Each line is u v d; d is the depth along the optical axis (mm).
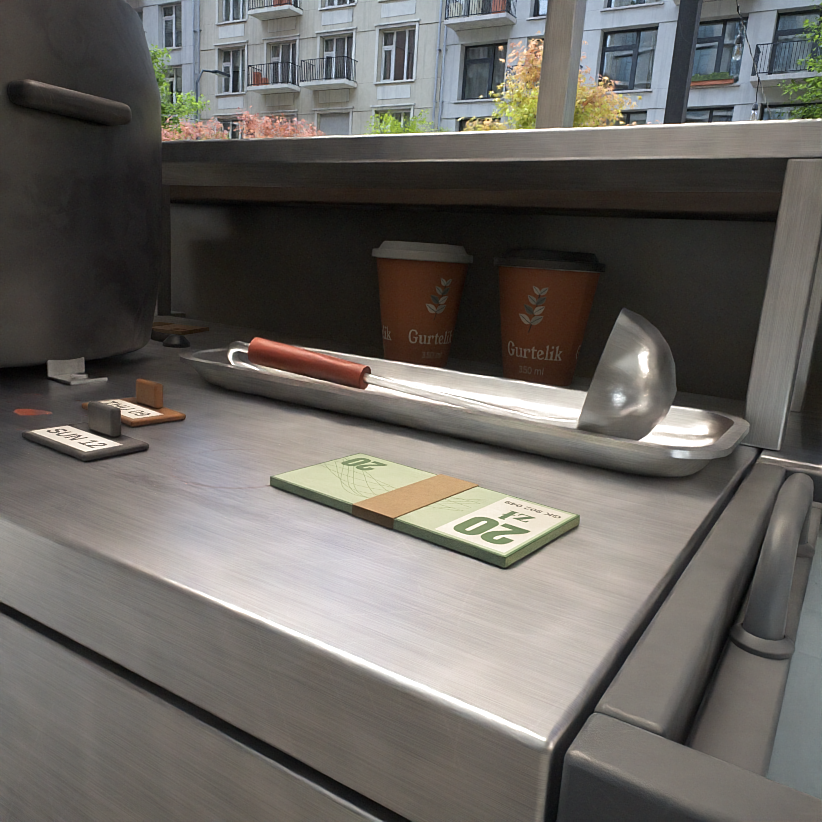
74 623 264
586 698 188
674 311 725
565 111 593
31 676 286
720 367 710
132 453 368
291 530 282
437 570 255
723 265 695
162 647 238
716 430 455
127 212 561
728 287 696
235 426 436
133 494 310
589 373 780
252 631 214
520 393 532
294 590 233
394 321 679
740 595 297
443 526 284
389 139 581
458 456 404
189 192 1003
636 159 485
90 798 275
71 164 508
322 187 864
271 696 214
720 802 153
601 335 767
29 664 285
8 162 477
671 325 728
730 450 376
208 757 234
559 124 594
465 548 269
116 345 583
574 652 207
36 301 510
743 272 687
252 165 678
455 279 671
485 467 386
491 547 266
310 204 909
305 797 212
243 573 242
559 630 219
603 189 678
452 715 180
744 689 225
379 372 596
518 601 236
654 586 254
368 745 196
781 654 244
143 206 583
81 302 538
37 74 480
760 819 149
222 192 970
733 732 204
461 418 427
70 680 271
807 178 435
